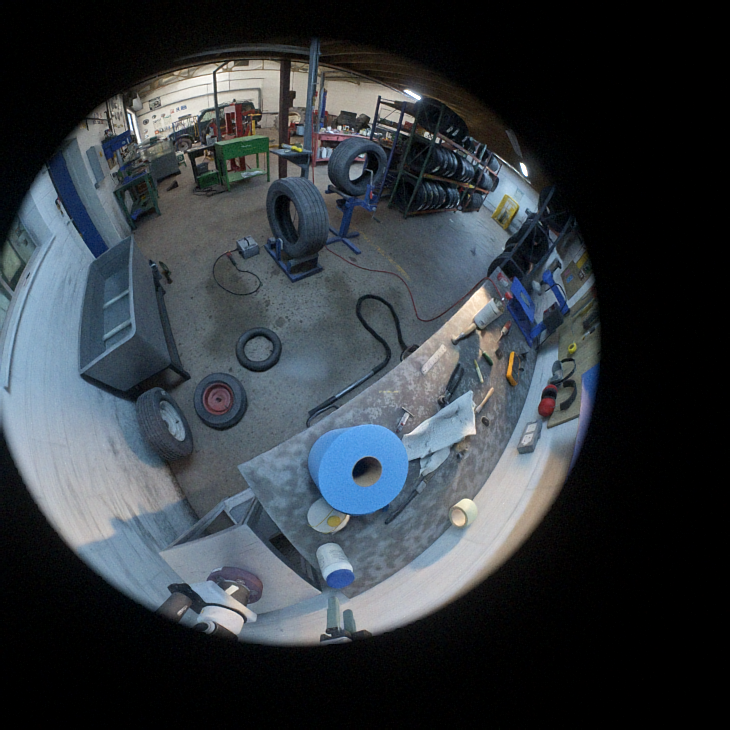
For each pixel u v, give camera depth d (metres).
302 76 4.434
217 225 2.319
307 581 0.315
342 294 1.864
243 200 2.632
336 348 1.627
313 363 1.567
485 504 0.317
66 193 0.757
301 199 1.232
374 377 1.532
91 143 0.650
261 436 1.321
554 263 0.926
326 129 3.220
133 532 0.422
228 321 1.697
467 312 0.742
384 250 2.206
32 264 0.386
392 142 2.002
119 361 0.841
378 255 2.152
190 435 1.214
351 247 2.132
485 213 4.077
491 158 1.642
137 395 1.199
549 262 1.128
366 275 1.992
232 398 1.345
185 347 1.579
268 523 0.860
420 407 0.560
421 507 0.412
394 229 2.458
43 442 0.255
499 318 0.750
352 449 0.338
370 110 5.382
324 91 3.959
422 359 0.632
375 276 1.995
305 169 1.455
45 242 0.477
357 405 0.564
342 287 1.901
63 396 0.496
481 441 0.492
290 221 1.803
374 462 0.351
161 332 1.210
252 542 0.381
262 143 2.241
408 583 0.214
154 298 1.326
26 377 0.274
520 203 2.880
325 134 2.773
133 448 0.881
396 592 0.199
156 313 1.252
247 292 1.834
